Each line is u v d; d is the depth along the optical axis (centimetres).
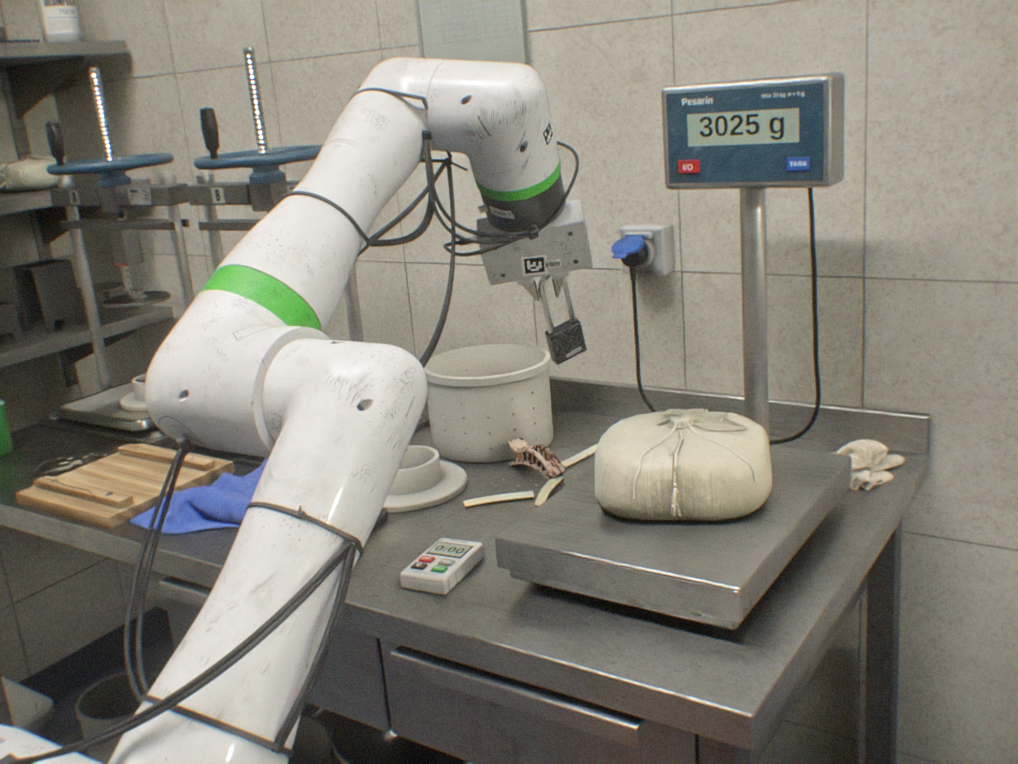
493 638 111.5
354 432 83.0
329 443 82.3
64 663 261.1
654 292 170.7
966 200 140.2
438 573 122.8
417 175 191.6
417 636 117.2
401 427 86.0
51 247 248.6
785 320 159.3
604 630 111.2
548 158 116.8
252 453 92.9
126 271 196.9
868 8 140.4
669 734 104.4
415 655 118.9
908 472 145.2
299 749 191.4
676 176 139.7
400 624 118.2
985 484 149.3
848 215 149.6
